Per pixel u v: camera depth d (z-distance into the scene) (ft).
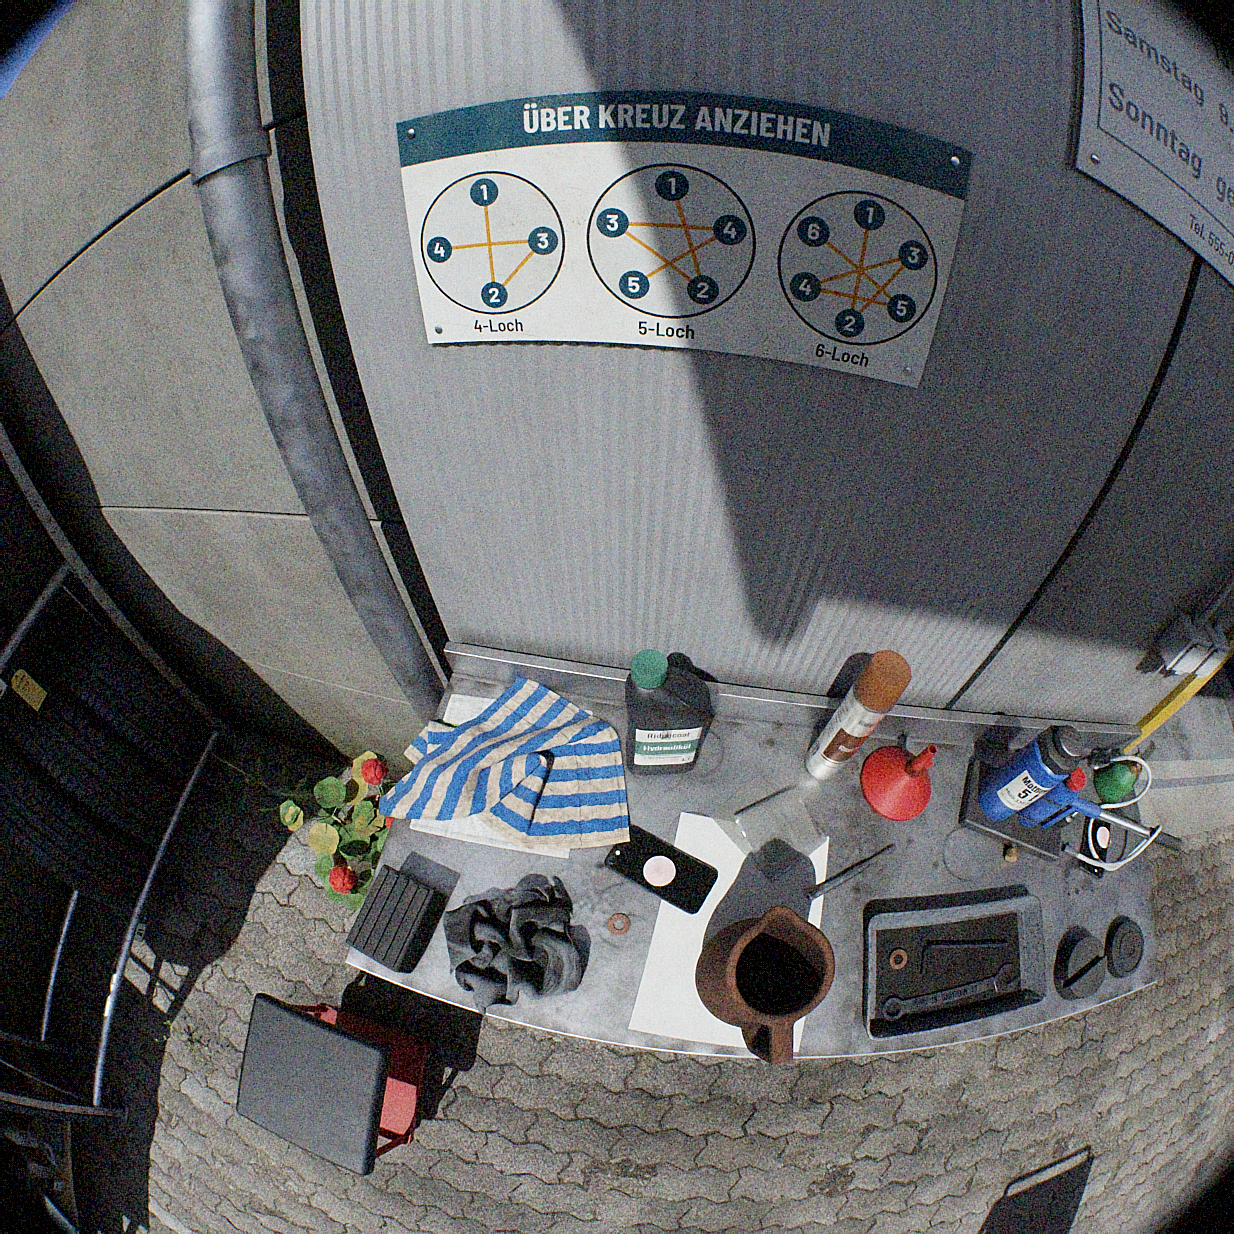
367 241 1.147
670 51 0.680
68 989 2.402
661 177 0.942
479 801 2.114
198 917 3.685
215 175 0.725
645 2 0.571
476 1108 2.884
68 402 1.793
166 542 2.717
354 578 1.954
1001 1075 2.564
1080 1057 2.337
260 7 0.444
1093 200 0.603
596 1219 2.128
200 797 4.645
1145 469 1.100
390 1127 2.472
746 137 0.821
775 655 2.254
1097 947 1.335
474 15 0.605
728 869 1.967
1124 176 0.479
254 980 3.377
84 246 1.030
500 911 1.754
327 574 2.594
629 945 1.767
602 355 1.371
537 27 0.645
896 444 1.381
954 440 1.310
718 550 1.856
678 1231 2.007
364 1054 2.284
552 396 1.500
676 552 1.905
